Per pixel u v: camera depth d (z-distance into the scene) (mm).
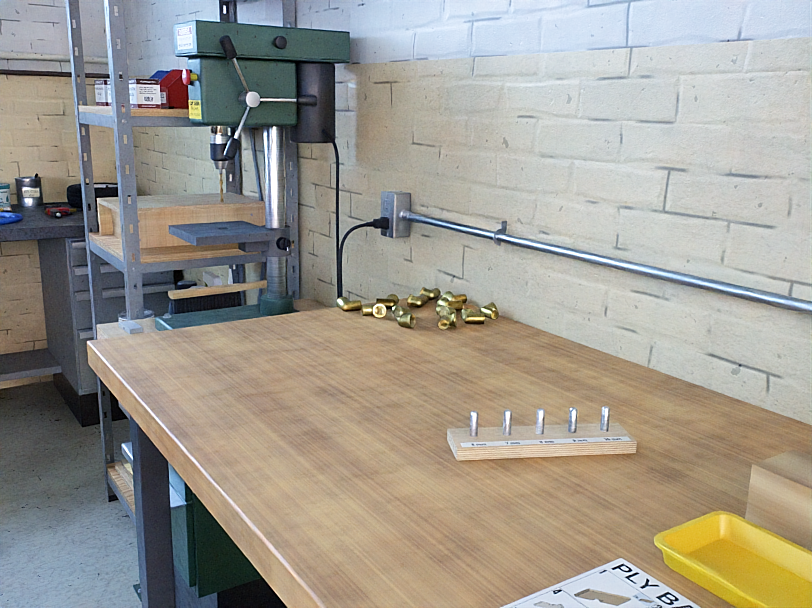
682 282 1203
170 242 2280
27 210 3340
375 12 1873
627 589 703
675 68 1201
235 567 1749
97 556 2356
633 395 1176
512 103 1512
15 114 3473
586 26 1337
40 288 3678
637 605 681
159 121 2068
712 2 1138
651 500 863
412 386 1193
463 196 1673
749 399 1162
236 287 2148
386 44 1850
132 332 1954
